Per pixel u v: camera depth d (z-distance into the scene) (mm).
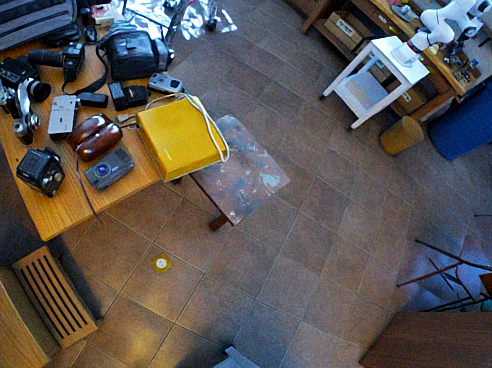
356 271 1592
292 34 2353
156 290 1204
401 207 1939
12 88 794
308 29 2358
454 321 1117
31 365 597
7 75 790
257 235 1478
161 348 1100
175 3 1948
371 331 1463
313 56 2306
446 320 1169
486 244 2238
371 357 1320
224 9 2196
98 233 1212
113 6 1176
